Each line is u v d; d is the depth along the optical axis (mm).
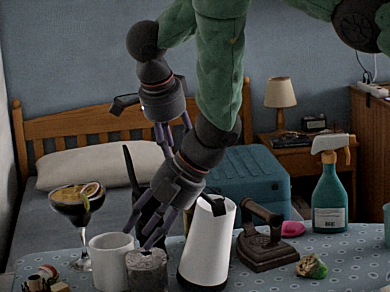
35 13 3490
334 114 3890
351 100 3844
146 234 1256
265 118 3831
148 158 3307
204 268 1285
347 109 3895
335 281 1328
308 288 1309
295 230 1550
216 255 1280
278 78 3713
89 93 3639
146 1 3565
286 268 1399
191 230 1291
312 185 3954
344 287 1307
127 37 1214
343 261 1410
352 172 3594
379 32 808
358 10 805
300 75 3800
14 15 3475
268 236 1474
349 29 824
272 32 3713
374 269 1364
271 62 3755
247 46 3711
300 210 3662
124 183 3290
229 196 2636
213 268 1287
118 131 3717
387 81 3891
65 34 3541
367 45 827
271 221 1378
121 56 3617
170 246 1545
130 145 3423
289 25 3718
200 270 1287
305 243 1511
